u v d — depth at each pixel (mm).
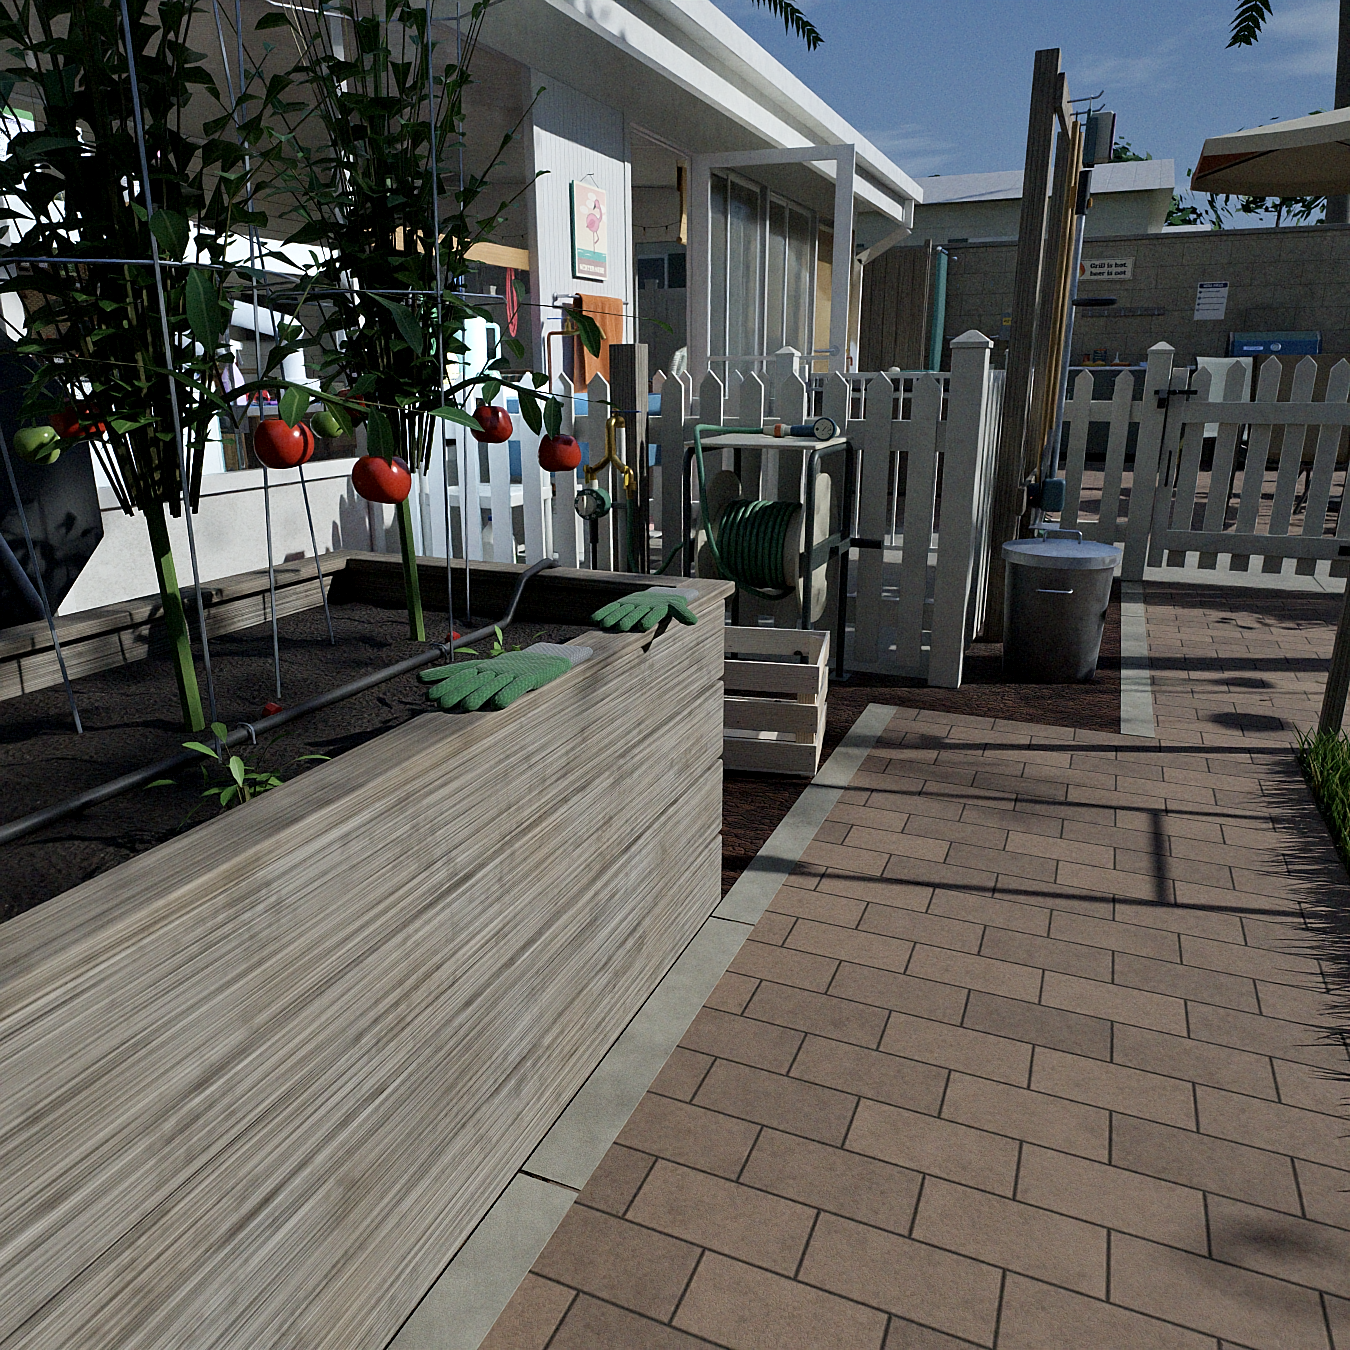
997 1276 1052
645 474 3107
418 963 953
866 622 3036
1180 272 9691
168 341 938
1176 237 9619
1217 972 1577
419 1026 966
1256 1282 1044
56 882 842
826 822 2103
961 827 2077
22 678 1333
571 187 4546
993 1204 1143
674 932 1587
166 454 1108
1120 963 1602
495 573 1728
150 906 652
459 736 954
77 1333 649
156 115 1067
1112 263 9881
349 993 864
